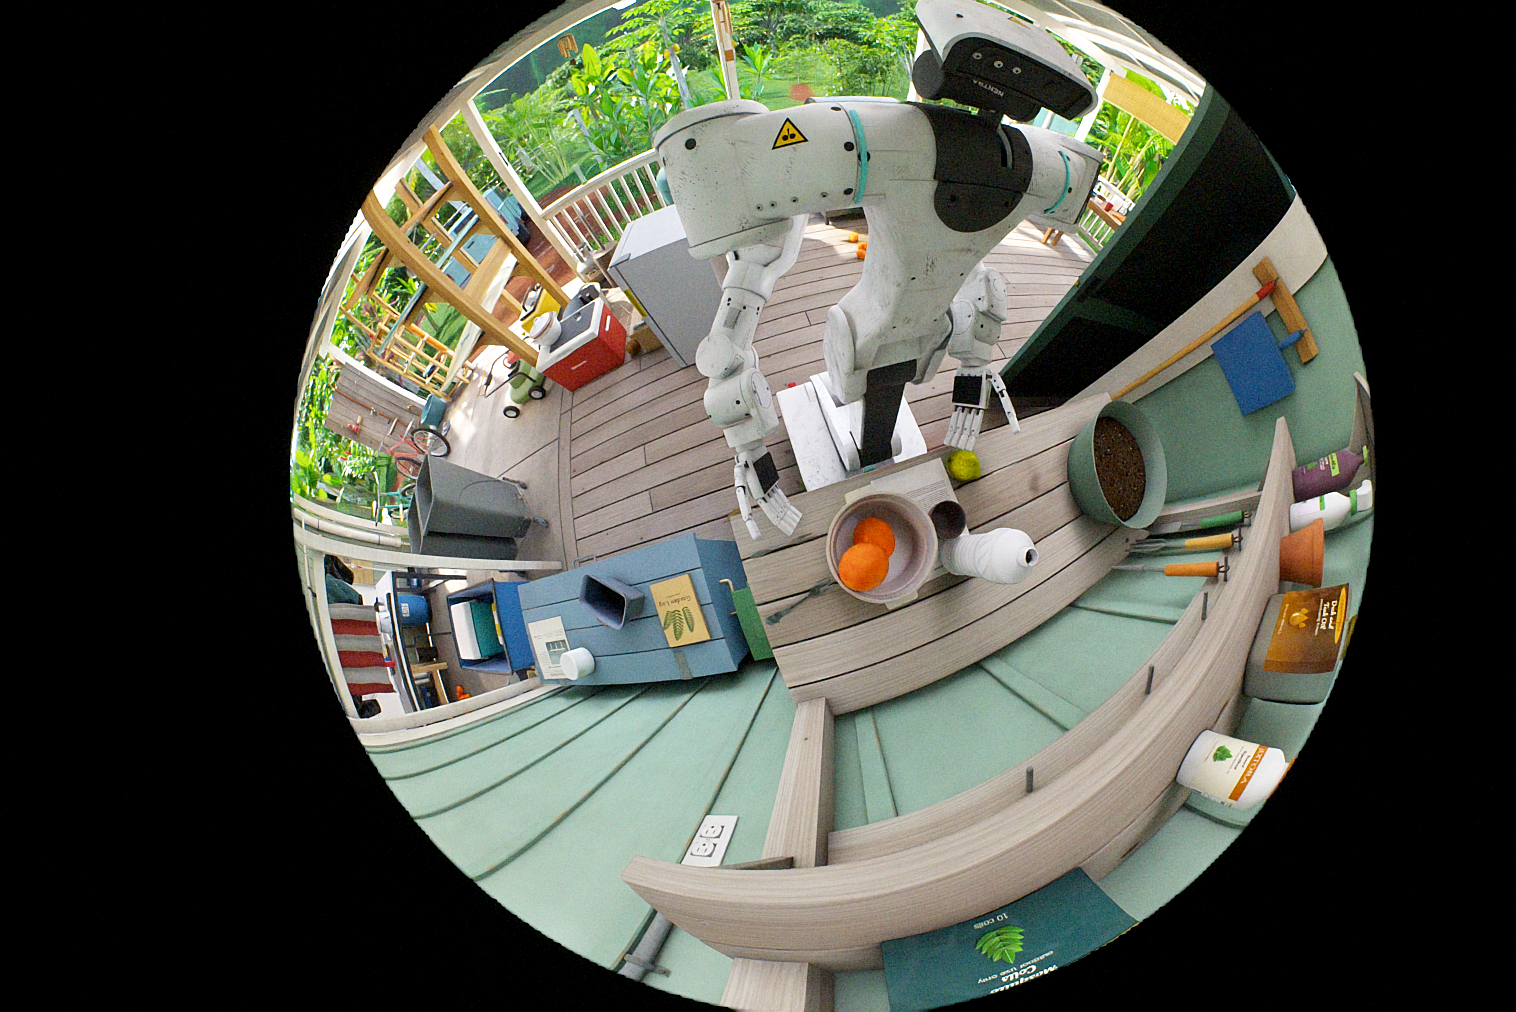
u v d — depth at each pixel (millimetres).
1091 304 671
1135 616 347
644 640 790
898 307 347
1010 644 548
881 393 646
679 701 705
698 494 1467
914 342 511
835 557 519
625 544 1396
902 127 115
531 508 1434
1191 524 367
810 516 586
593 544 1390
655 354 1697
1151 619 306
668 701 730
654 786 298
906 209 186
